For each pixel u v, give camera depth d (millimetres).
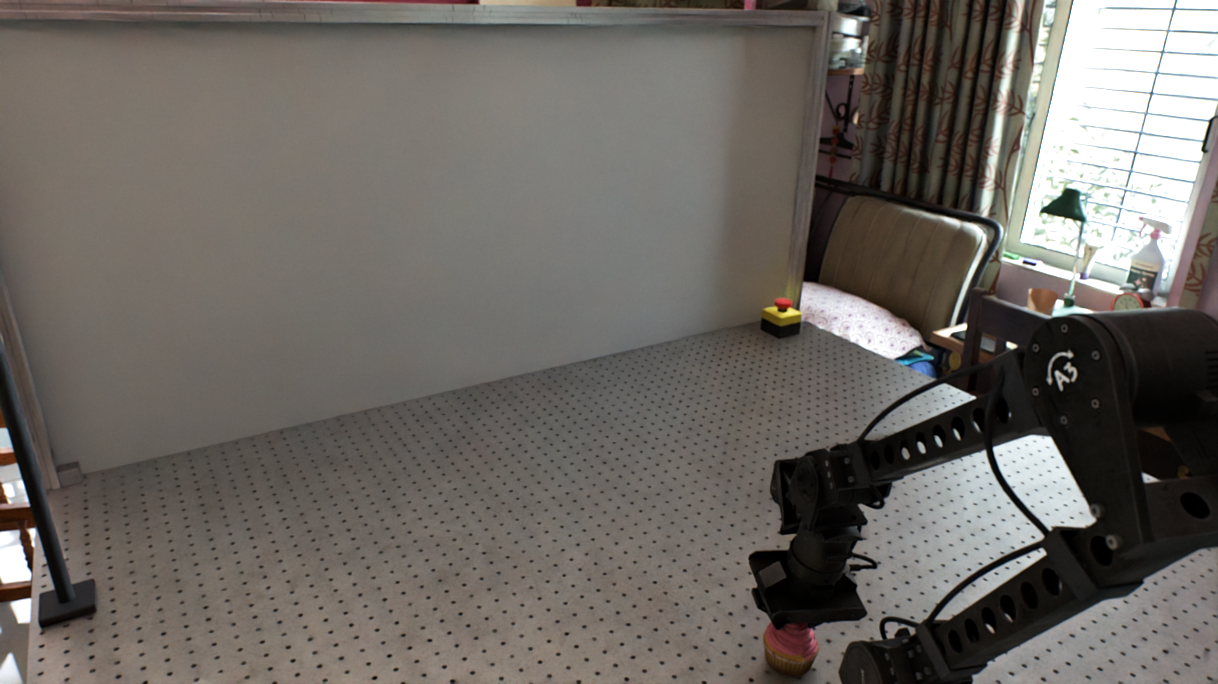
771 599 906
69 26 1125
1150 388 445
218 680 939
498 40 1447
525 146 1544
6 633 2140
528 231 1609
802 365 1794
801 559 890
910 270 2831
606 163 1650
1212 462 471
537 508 1269
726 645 1008
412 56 1379
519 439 1465
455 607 1060
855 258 3026
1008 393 528
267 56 1264
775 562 955
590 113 1593
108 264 1246
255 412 1443
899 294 2862
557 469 1375
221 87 1246
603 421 1535
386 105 1383
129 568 1117
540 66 1505
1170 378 446
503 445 1444
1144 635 1042
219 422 1416
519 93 1502
